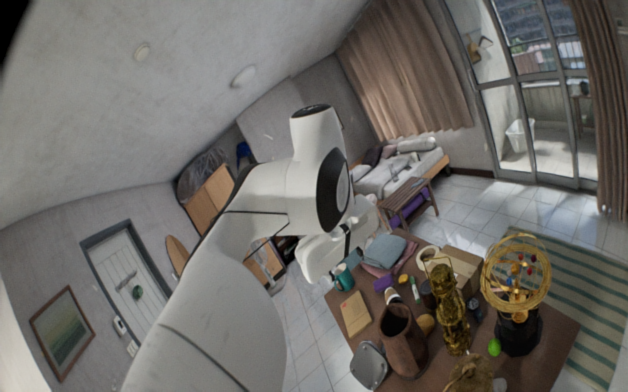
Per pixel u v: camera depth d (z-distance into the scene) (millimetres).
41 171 439
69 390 515
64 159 633
